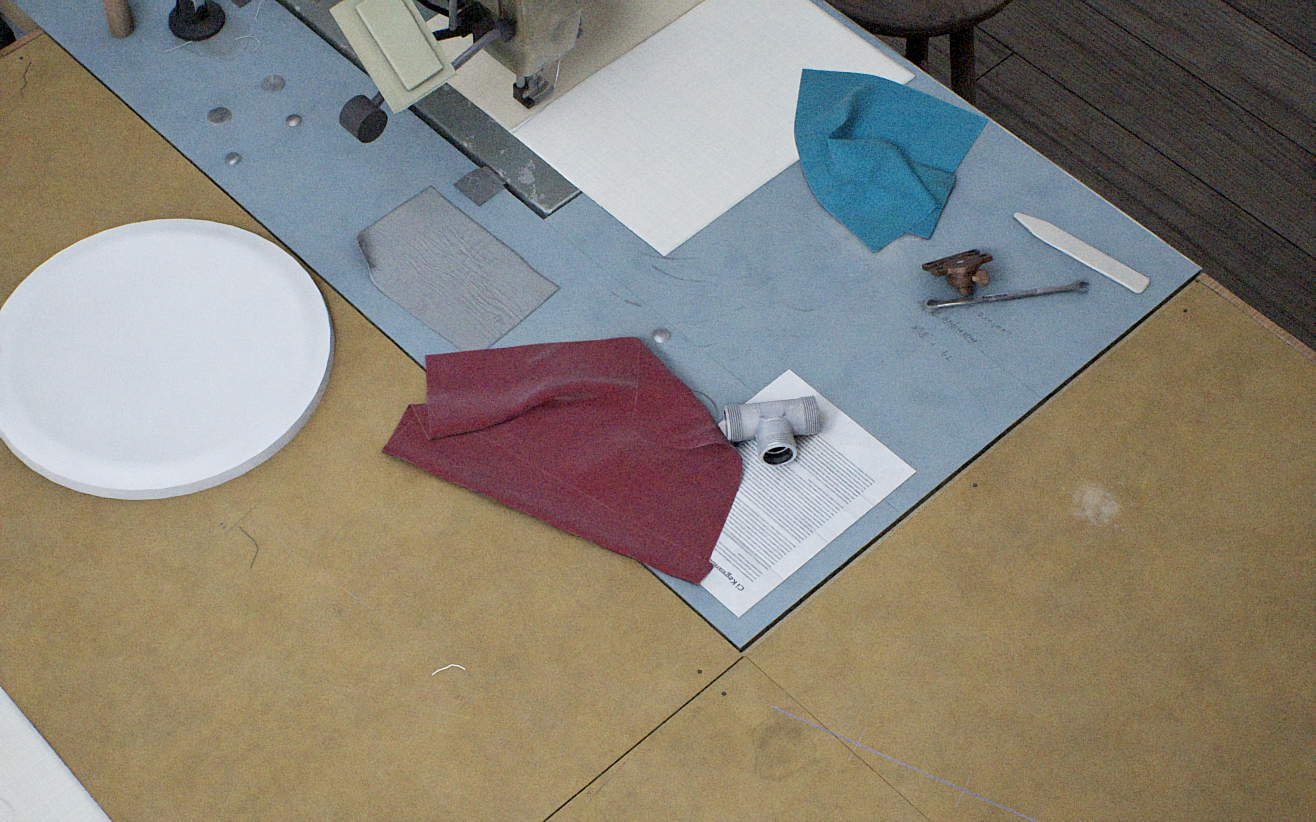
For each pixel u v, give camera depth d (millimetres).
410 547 2167
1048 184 2416
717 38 2540
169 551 2167
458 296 2336
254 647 2107
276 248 2360
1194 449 2222
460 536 2173
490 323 2316
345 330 2314
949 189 2405
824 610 2124
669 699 2072
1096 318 2314
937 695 2072
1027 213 2394
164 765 2040
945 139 2451
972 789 2019
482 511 2189
